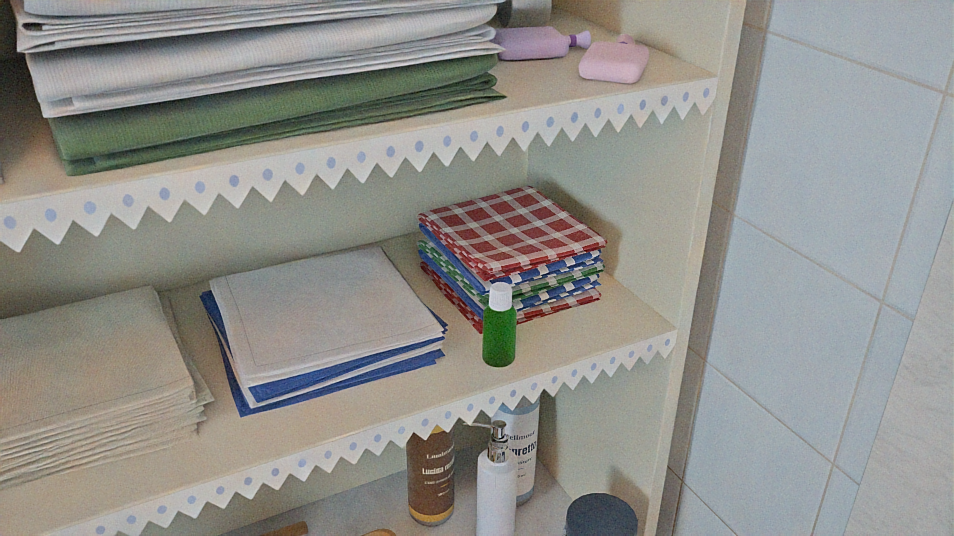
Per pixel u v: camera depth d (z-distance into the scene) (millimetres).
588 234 944
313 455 765
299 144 631
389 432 796
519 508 1232
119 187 575
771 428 964
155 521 716
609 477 1134
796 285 881
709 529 1115
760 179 892
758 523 1023
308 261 966
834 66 778
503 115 694
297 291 916
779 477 971
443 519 1198
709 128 812
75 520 682
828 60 783
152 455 747
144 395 744
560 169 1068
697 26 795
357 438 780
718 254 977
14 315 909
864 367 826
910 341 751
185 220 951
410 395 822
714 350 1023
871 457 821
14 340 811
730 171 929
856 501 851
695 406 1082
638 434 1046
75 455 726
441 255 965
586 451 1175
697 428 1088
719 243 972
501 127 698
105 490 711
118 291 952
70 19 555
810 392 898
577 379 887
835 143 797
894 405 782
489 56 693
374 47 654
